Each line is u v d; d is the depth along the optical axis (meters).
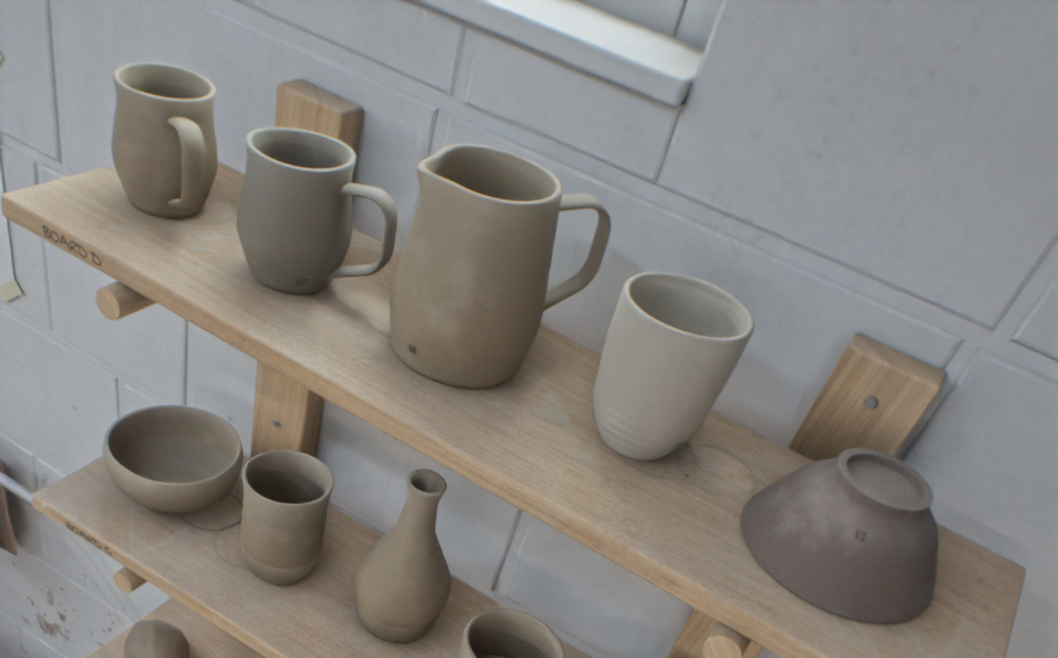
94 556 1.442
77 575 1.503
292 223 0.663
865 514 0.568
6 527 1.447
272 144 0.685
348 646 0.884
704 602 0.577
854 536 0.567
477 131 0.755
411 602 0.849
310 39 0.791
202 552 0.930
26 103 1.000
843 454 0.593
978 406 0.670
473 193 0.580
